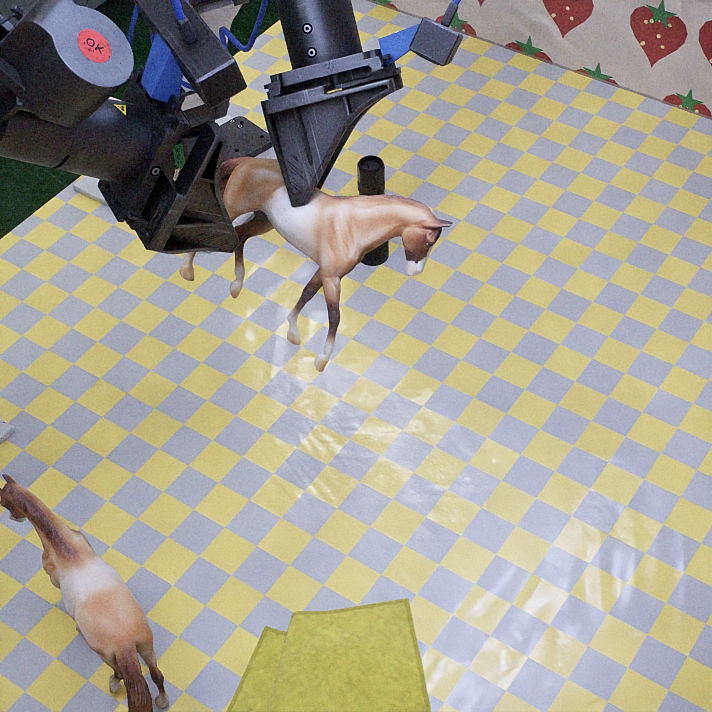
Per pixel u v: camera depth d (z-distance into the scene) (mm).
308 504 1184
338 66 934
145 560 1146
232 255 1424
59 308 1373
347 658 1061
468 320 1343
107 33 776
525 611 1099
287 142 953
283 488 1198
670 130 1559
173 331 1344
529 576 1123
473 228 1444
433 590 1116
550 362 1299
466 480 1198
